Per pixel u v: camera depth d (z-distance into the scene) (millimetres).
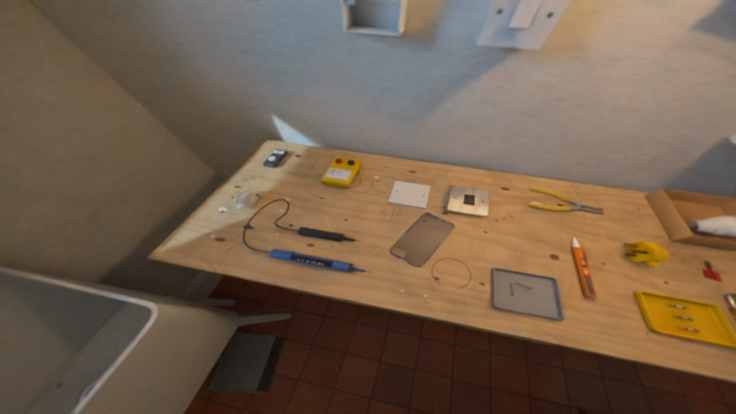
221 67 504
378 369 974
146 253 813
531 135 507
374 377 956
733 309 390
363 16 363
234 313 632
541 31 304
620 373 980
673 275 434
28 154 505
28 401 505
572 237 483
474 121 503
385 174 593
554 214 521
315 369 969
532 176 626
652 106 403
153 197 782
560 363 998
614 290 414
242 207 488
